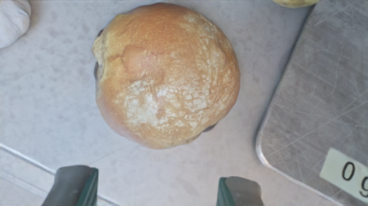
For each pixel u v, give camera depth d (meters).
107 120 0.369
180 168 0.398
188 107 0.348
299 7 0.427
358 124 0.423
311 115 0.413
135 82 0.349
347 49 0.431
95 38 0.395
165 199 0.391
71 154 0.378
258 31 0.432
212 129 0.409
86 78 0.389
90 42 0.394
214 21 0.423
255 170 0.413
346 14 0.436
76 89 0.386
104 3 0.401
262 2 0.437
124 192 0.384
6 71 0.375
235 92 0.373
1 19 0.340
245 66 0.425
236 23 0.428
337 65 0.426
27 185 1.202
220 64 0.357
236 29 0.427
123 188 0.384
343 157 0.415
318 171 0.408
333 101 0.420
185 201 0.395
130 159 0.389
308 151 0.408
